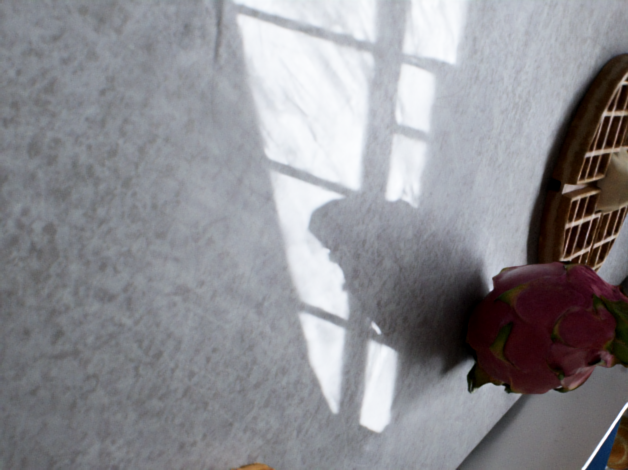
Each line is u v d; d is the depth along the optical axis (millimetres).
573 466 666
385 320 435
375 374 447
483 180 485
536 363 499
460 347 545
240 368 335
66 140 224
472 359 573
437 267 470
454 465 617
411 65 371
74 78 219
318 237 352
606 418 725
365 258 394
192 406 315
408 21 356
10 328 229
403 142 388
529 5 458
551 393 742
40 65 209
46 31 207
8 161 210
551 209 592
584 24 542
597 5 551
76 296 246
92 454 275
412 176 407
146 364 284
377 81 351
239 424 348
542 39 490
